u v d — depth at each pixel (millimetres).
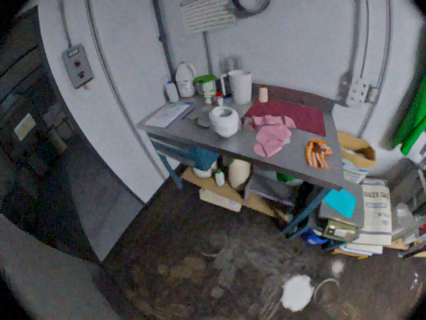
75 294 254
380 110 475
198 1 565
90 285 456
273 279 767
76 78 447
